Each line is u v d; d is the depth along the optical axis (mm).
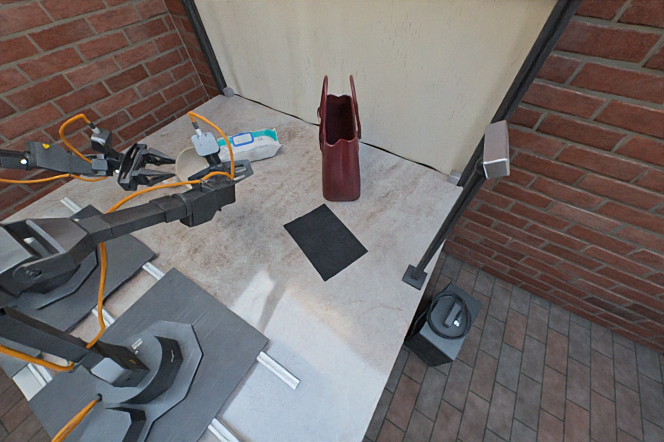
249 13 937
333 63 898
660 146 686
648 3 533
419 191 924
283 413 544
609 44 603
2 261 261
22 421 1078
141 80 1335
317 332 640
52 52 1033
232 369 570
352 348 618
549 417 1083
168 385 533
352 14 749
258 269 742
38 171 1143
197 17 1060
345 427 530
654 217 817
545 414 1089
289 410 547
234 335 612
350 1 728
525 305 1365
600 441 1037
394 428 1062
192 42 1384
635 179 771
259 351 591
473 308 1067
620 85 643
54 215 862
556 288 1277
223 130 1147
